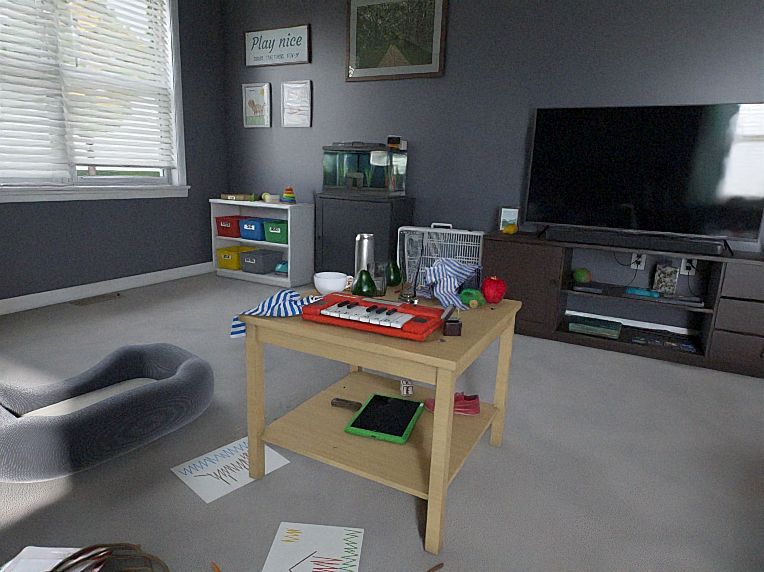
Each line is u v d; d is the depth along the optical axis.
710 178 2.434
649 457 1.641
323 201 3.380
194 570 1.113
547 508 1.368
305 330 1.234
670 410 1.986
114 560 1.132
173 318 2.911
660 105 2.478
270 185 4.038
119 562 1.127
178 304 3.203
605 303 2.995
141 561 1.132
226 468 1.488
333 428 1.470
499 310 1.472
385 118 3.456
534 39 2.919
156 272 3.738
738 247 2.634
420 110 3.326
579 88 2.854
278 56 3.765
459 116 3.209
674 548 1.237
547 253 2.661
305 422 1.498
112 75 3.272
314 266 3.975
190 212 3.950
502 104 3.070
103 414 1.446
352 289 1.495
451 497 1.399
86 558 1.103
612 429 1.816
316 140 3.754
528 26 2.922
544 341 2.761
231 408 1.861
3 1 2.700
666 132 2.486
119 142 3.381
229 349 2.456
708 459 1.643
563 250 2.642
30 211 2.924
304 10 3.604
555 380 2.235
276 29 3.730
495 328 1.323
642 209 2.596
